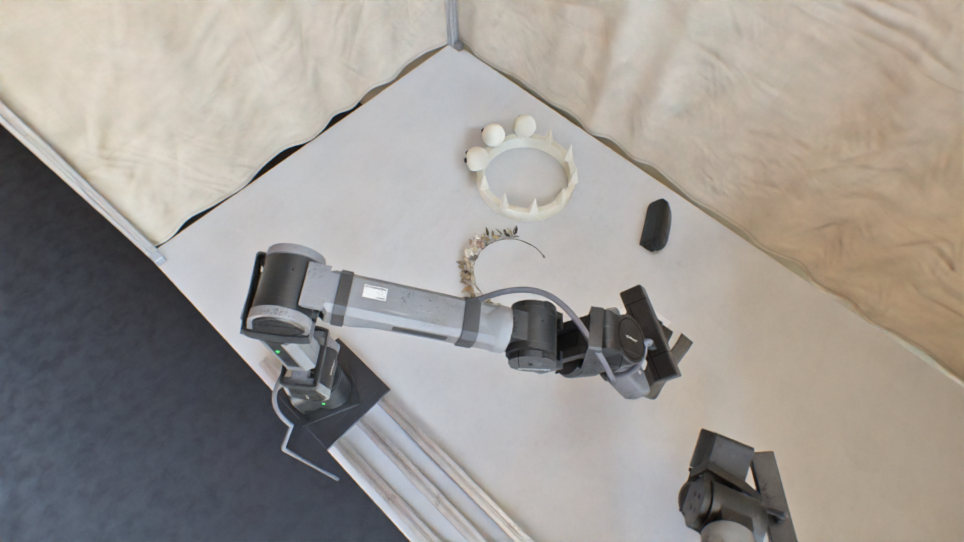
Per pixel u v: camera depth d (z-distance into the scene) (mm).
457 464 907
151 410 1655
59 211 1969
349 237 1102
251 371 1718
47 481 1557
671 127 1094
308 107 1151
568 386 973
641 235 1108
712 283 1077
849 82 797
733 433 943
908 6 689
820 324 1043
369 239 1101
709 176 1092
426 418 940
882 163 838
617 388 731
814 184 938
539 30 1159
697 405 964
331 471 1588
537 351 605
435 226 1120
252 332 563
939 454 938
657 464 916
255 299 546
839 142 862
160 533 1504
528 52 1228
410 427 916
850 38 755
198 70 922
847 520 885
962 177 769
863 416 964
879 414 966
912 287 937
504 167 1195
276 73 1041
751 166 1011
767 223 1069
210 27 901
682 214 1151
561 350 644
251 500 1547
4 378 1688
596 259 1095
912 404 976
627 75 1076
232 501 1545
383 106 1267
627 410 956
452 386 967
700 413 958
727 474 653
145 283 1848
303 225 1112
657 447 929
